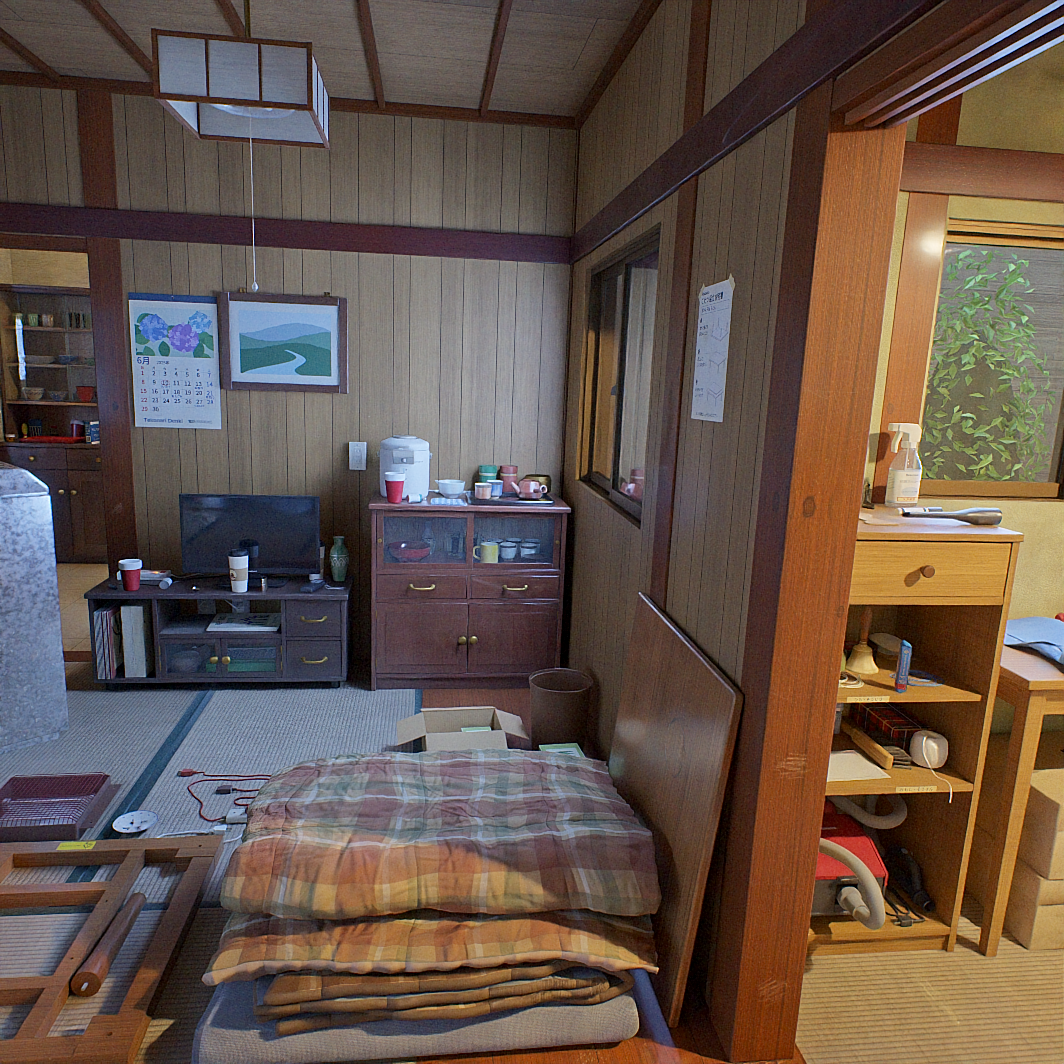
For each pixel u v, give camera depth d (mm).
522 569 3450
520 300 3595
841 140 1301
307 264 3459
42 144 3248
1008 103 1995
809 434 1395
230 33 2713
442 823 1871
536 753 2265
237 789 2604
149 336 3434
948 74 1088
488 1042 1619
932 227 2033
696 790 1719
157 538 3614
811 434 1395
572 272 3590
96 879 2144
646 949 1695
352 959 1619
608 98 2931
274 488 3631
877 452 2137
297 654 3396
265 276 3448
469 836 1813
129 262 3373
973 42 988
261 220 3382
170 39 1841
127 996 1699
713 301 1818
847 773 1928
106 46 2871
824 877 1932
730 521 1701
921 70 1092
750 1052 1645
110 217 3311
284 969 1648
